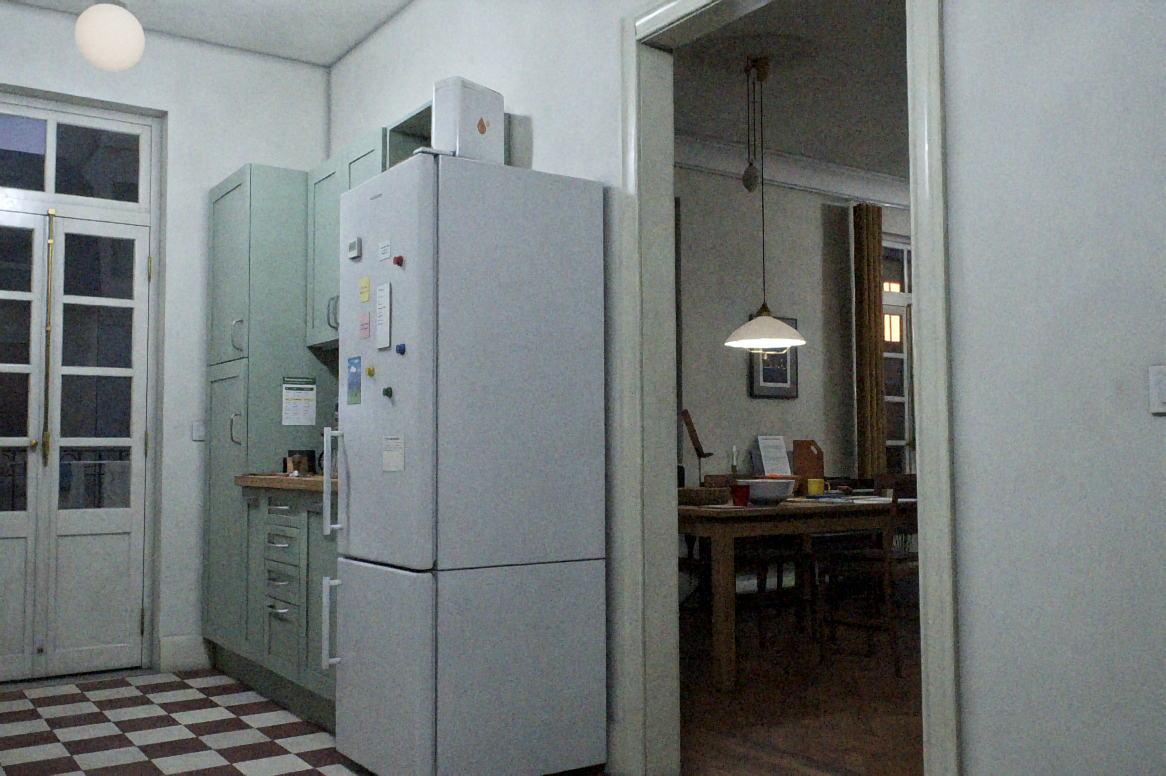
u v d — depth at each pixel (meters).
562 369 3.286
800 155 7.155
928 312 2.380
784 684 4.569
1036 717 2.152
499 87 4.030
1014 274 2.221
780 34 5.079
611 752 3.297
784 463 7.056
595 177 3.489
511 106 3.952
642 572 3.214
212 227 5.021
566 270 3.313
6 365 4.721
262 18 4.865
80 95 4.818
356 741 3.293
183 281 5.028
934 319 2.361
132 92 4.943
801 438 7.272
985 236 2.281
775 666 4.952
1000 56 2.264
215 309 4.967
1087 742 2.063
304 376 4.705
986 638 2.251
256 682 4.501
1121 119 2.043
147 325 5.061
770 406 7.124
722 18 3.127
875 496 5.542
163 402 4.950
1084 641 2.074
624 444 3.283
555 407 3.265
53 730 3.873
